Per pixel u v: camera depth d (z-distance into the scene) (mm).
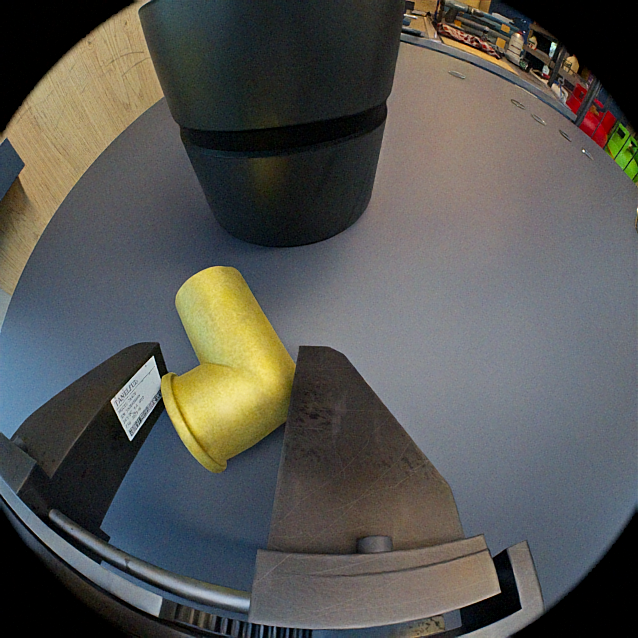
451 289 141
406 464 51
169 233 155
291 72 57
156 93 380
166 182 172
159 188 170
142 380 85
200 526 101
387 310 137
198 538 98
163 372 100
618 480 88
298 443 57
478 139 196
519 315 136
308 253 148
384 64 65
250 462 113
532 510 97
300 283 142
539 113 263
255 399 91
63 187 285
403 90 226
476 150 188
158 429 117
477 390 123
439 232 154
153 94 374
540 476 104
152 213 162
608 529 70
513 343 131
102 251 153
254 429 91
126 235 156
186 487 108
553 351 129
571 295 142
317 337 133
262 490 109
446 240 152
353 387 75
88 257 152
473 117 214
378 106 88
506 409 119
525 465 108
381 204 160
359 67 61
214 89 60
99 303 139
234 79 57
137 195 170
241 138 82
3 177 117
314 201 118
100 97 251
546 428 114
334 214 133
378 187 165
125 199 169
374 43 53
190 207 161
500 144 198
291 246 148
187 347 131
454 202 163
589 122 388
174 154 185
